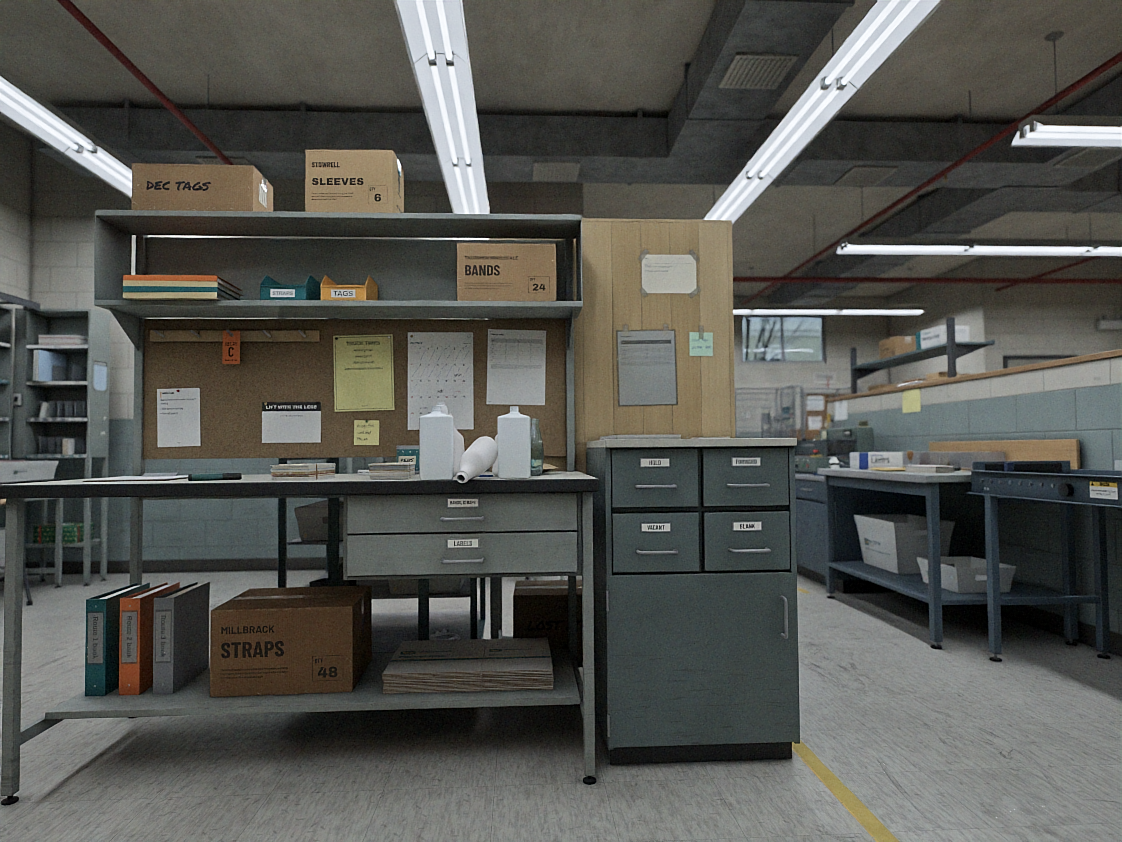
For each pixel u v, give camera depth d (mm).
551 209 5762
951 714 2449
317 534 2635
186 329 2560
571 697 2091
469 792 1920
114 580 5177
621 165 5237
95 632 2140
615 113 5181
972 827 1722
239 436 2558
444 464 1966
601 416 2663
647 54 4410
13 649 1888
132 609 2149
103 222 2376
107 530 5482
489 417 2611
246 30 4124
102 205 5563
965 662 3037
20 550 1914
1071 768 2031
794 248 8729
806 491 4882
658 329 2686
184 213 2350
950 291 9868
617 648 2052
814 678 2843
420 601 2615
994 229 8033
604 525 2090
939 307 10129
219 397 2559
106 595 2239
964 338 4833
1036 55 4460
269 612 2138
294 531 5561
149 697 2119
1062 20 4095
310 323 2586
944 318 10011
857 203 7138
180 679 2199
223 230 2503
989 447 3896
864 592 4497
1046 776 1984
